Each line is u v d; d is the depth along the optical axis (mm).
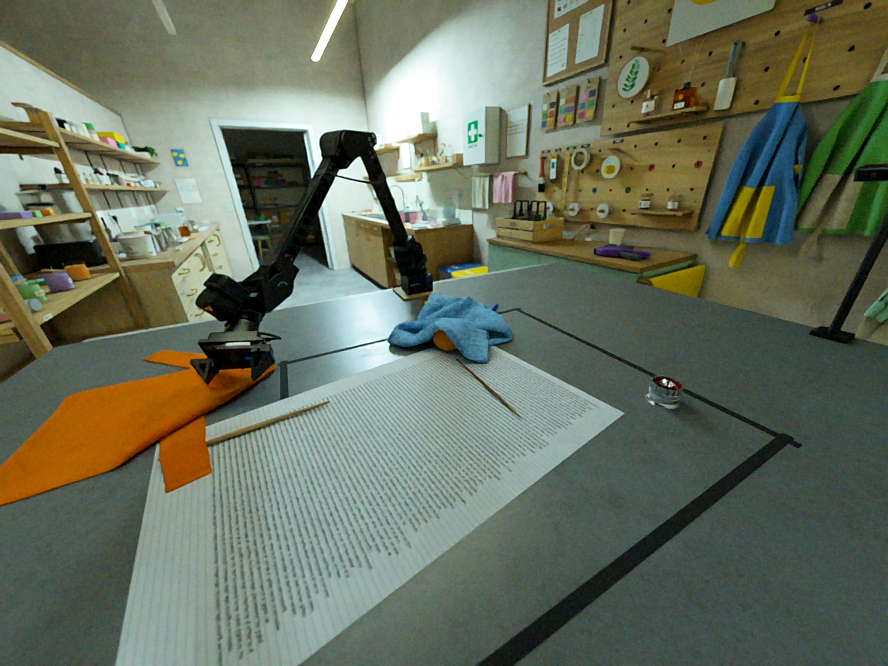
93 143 2275
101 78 3466
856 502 385
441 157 3004
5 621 304
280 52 4115
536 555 342
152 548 362
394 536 365
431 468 452
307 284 4636
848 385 596
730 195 1303
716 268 1480
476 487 421
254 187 7422
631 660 265
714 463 444
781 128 1135
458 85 2795
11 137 1195
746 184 1260
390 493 417
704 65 1323
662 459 453
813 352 710
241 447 502
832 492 398
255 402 610
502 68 2317
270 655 275
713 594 305
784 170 1155
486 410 564
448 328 717
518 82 2221
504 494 410
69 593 324
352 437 514
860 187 1040
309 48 4244
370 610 302
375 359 748
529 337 827
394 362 731
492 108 2394
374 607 304
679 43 1378
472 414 556
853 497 391
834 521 365
